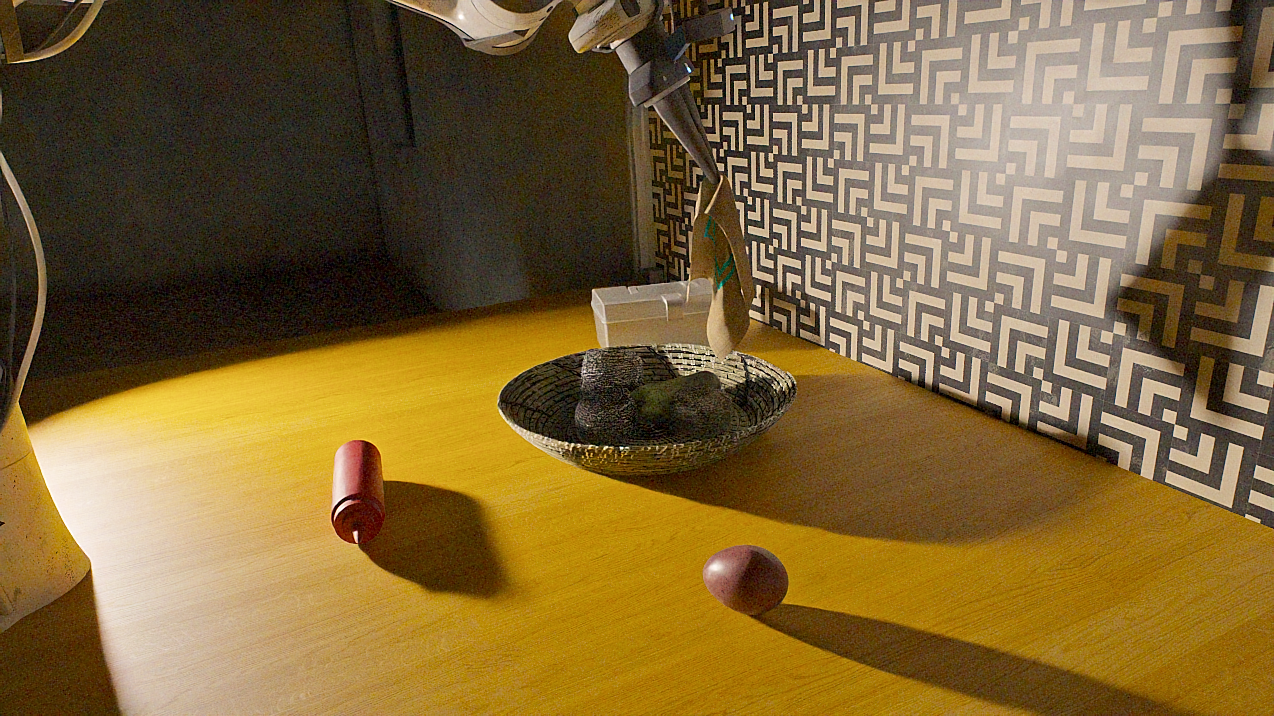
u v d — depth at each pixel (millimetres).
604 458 932
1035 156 956
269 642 718
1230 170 771
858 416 1112
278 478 1030
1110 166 876
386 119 5590
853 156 1236
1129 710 588
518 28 829
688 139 882
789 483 942
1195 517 825
